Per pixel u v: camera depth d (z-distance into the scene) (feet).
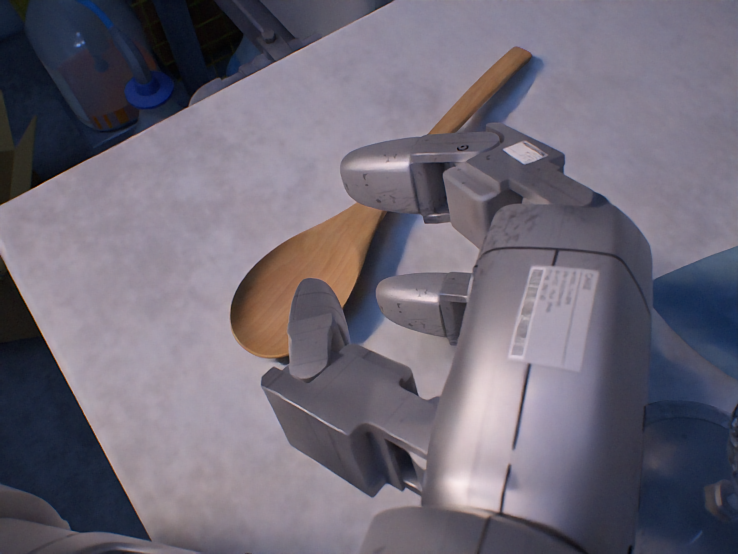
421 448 0.433
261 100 1.052
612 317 0.375
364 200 0.682
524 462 0.348
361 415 0.472
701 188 0.968
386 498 0.761
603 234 0.422
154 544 0.414
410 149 0.632
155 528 0.747
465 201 0.563
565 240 0.426
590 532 0.332
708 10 1.149
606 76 1.075
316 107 1.045
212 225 0.940
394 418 0.461
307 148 1.006
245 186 0.972
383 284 0.787
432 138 0.631
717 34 1.121
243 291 0.857
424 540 0.317
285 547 0.736
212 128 1.025
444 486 0.363
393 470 0.489
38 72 5.059
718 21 1.136
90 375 0.833
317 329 0.571
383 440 0.466
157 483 0.770
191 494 0.764
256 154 1.000
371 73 1.080
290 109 1.043
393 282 0.778
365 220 0.889
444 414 0.393
